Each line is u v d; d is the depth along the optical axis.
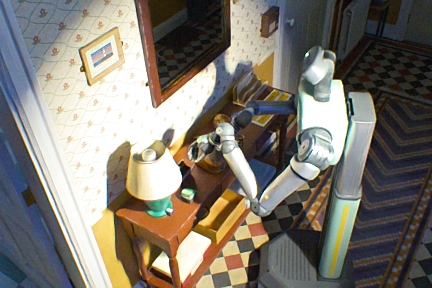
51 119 1.614
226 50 2.592
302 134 1.772
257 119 2.672
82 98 1.749
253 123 2.648
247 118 2.210
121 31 1.804
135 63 1.946
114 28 1.753
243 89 2.772
